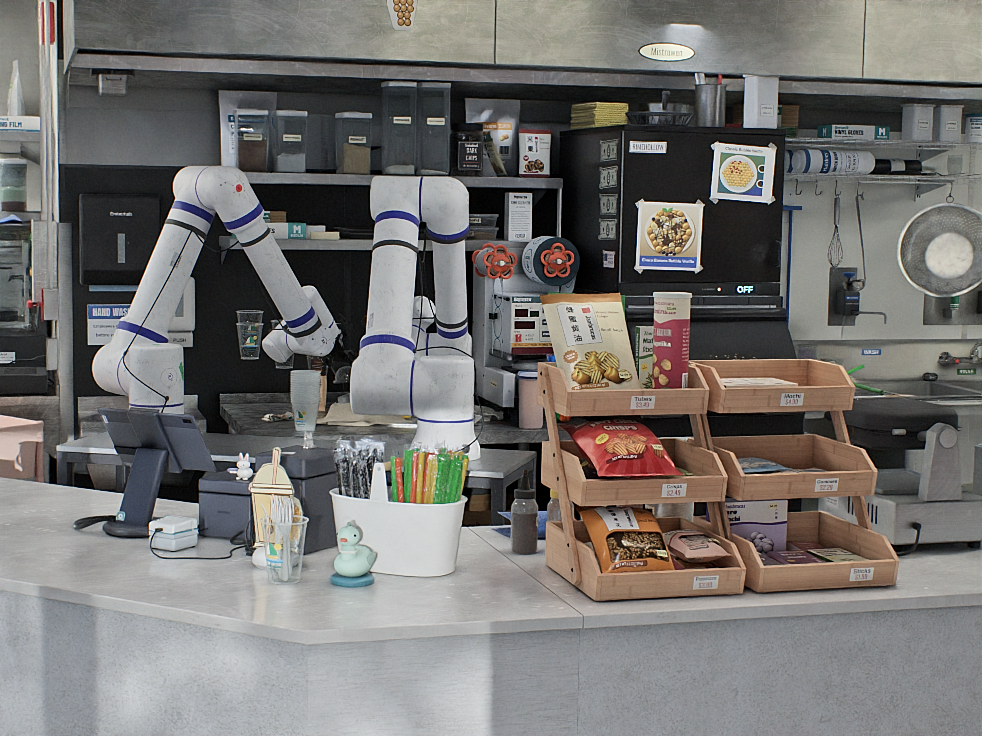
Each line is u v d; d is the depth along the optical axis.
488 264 5.480
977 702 3.264
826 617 3.152
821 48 5.105
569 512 3.217
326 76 5.490
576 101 6.066
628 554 3.127
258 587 3.163
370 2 4.709
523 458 4.661
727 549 3.211
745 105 5.474
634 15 4.929
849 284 6.087
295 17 4.656
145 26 4.547
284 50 4.657
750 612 3.084
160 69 5.332
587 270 5.623
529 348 5.529
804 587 3.199
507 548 3.550
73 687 3.162
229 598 3.074
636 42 4.939
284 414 5.397
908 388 6.437
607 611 3.024
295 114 5.513
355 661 2.905
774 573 3.170
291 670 2.902
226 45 4.612
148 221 5.602
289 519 3.173
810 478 3.282
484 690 2.977
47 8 5.656
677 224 5.346
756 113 5.414
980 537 3.613
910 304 6.549
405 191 4.837
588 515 3.229
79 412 5.651
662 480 3.193
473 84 5.748
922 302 6.562
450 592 3.149
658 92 5.959
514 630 2.959
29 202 8.277
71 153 5.614
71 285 5.658
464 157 5.680
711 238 5.385
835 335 6.473
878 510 3.619
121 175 5.667
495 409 5.782
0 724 3.267
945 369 6.555
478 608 3.030
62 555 3.412
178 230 5.018
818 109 6.333
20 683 3.231
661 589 3.115
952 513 3.587
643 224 5.314
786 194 6.349
